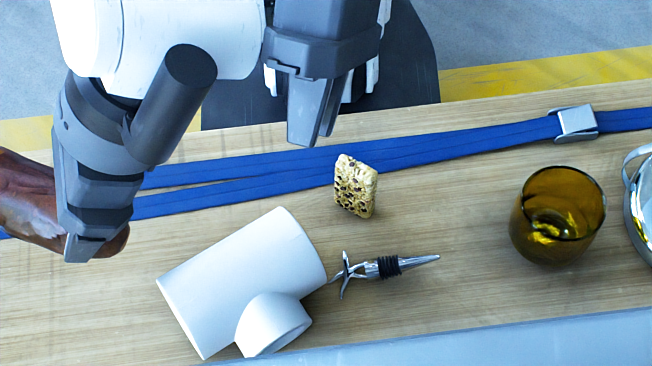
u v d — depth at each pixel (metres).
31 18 1.993
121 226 0.726
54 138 0.747
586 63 1.938
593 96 0.965
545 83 1.916
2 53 1.953
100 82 0.617
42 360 0.841
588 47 1.957
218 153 0.936
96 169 0.667
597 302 0.864
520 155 0.934
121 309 0.862
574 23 1.985
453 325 0.854
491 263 0.882
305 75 0.585
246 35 0.602
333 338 0.849
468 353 0.607
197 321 0.775
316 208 0.908
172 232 0.897
